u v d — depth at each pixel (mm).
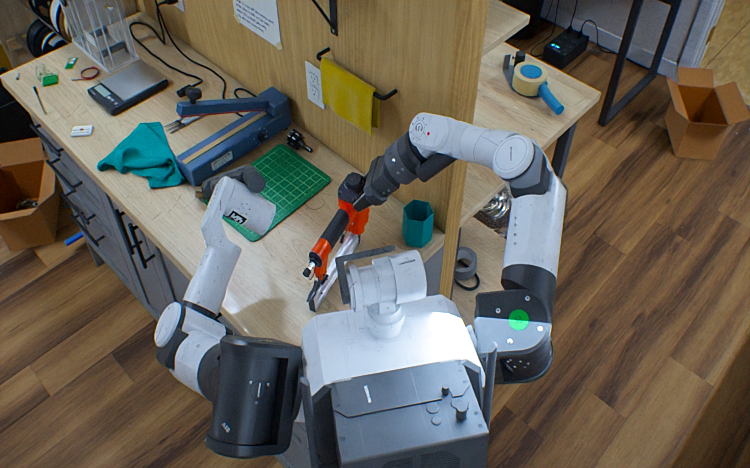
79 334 2533
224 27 1976
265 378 912
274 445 920
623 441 2264
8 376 2409
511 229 1052
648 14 3614
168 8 2196
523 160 1067
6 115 3011
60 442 2243
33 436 2256
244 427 895
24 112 3069
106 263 2565
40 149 2895
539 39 3957
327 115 1793
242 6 1835
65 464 2192
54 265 2759
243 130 1819
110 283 2698
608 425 2303
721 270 2775
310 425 869
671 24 3458
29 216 2714
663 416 2328
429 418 835
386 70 1511
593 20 3879
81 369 2431
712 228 2936
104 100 1971
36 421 2293
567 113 1986
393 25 1417
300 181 1770
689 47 3521
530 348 930
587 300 2664
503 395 2377
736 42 3956
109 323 2568
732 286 2719
